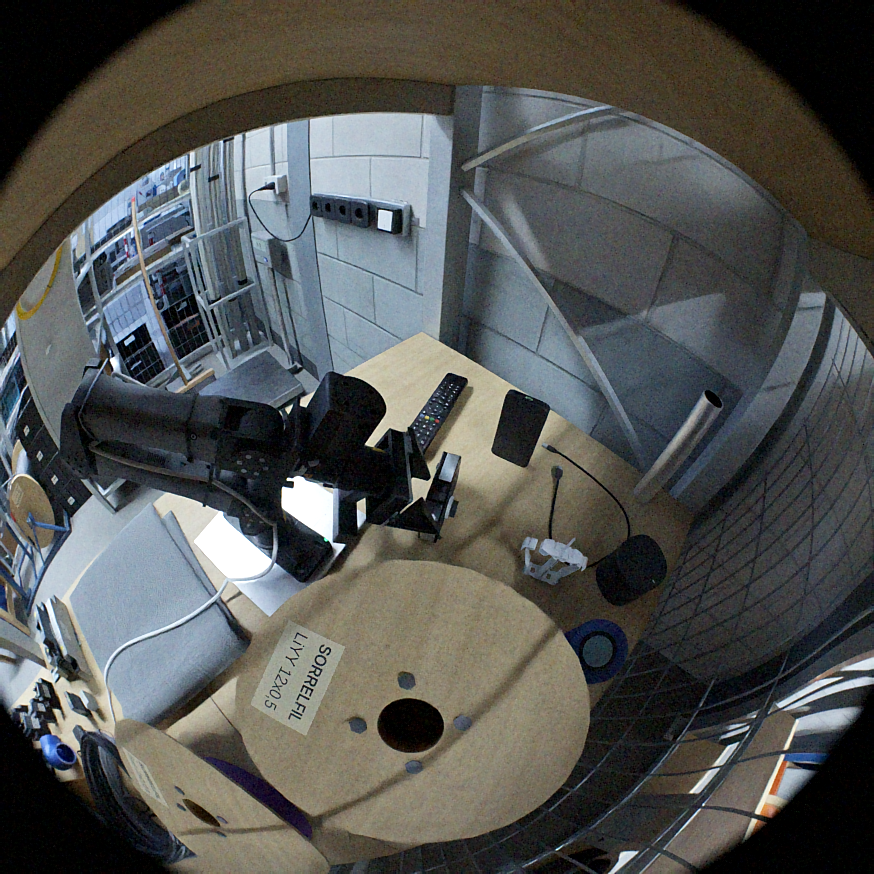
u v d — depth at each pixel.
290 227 1.221
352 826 0.132
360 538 0.515
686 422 0.439
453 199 0.584
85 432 0.225
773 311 0.325
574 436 0.666
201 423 0.285
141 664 0.304
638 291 0.530
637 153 0.350
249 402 0.329
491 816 0.150
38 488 0.782
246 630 0.403
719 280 0.392
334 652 0.260
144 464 0.281
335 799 0.158
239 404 0.321
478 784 0.181
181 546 0.464
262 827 0.087
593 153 0.410
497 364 0.904
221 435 0.291
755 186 0.190
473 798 0.169
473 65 0.210
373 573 0.312
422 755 0.203
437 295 0.759
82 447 0.221
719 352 0.464
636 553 0.432
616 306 0.583
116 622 0.335
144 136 0.108
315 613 0.282
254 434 0.308
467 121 0.456
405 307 1.032
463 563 0.498
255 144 1.014
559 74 0.175
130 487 1.353
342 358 1.526
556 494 0.573
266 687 0.229
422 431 0.624
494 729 0.220
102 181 0.106
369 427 0.335
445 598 0.301
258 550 0.473
